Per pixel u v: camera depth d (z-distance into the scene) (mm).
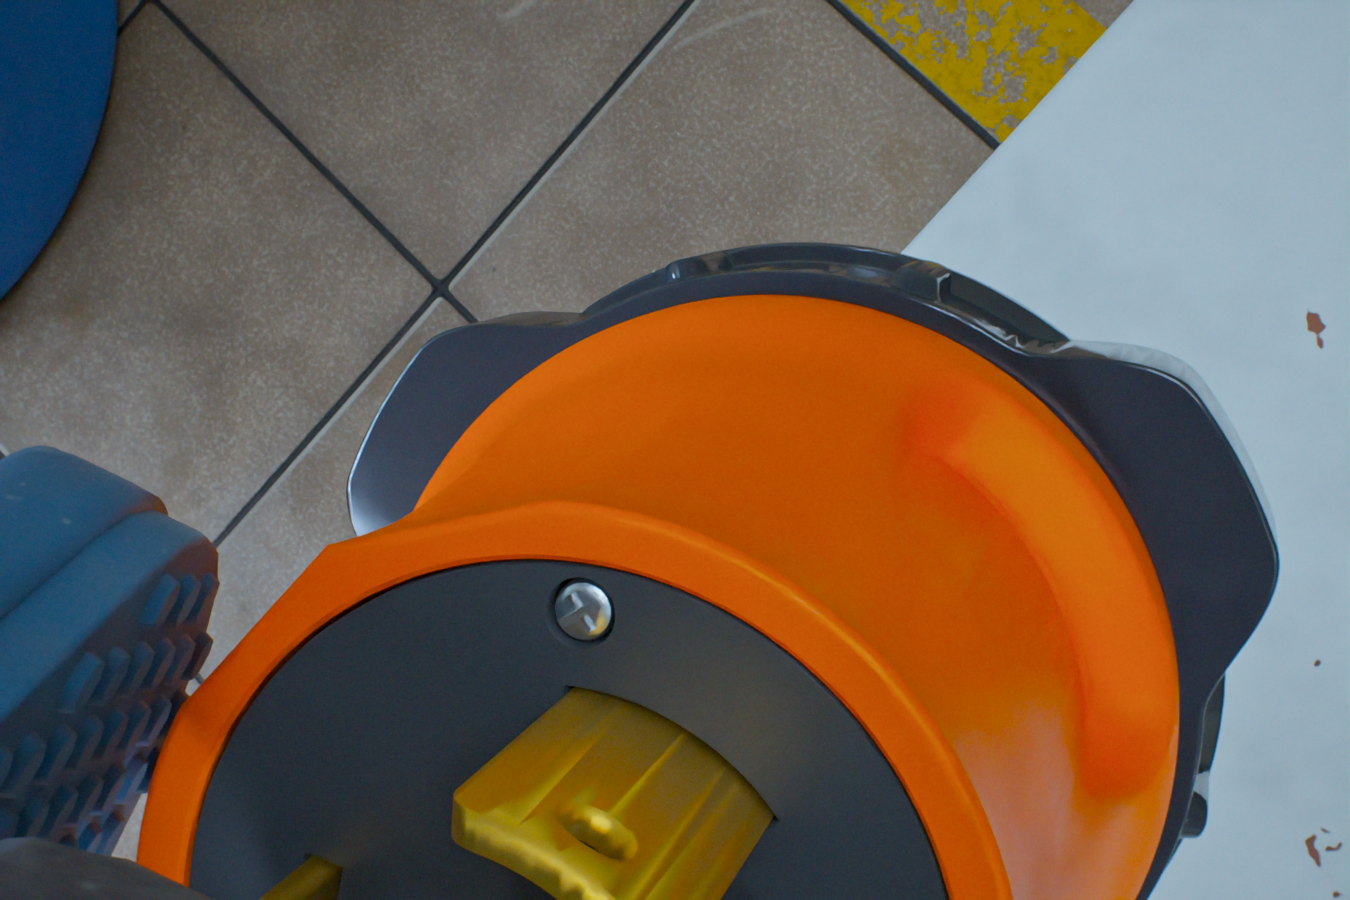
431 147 1306
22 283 1392
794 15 1237
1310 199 325
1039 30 1192
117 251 1372
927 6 1213
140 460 1356
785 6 1239
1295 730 321
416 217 1306
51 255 1387
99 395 1368
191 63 1364
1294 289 325
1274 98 328
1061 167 337
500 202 1289
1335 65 326
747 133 1241
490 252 1288
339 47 1331
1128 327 332
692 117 1253
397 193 1311
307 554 1314
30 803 94
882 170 1214
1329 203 324
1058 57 1186
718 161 1246
